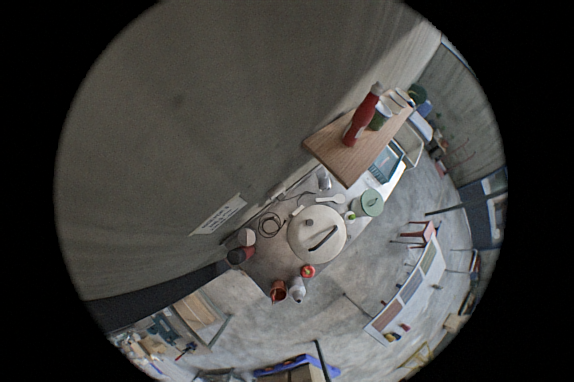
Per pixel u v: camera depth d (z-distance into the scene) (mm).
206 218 357
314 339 1082
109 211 88
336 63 175
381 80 350
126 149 78
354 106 423
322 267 702
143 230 176
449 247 1062
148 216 170
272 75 143
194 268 790
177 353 405
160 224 212
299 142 388
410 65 356
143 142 93
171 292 501
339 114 401
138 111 65
